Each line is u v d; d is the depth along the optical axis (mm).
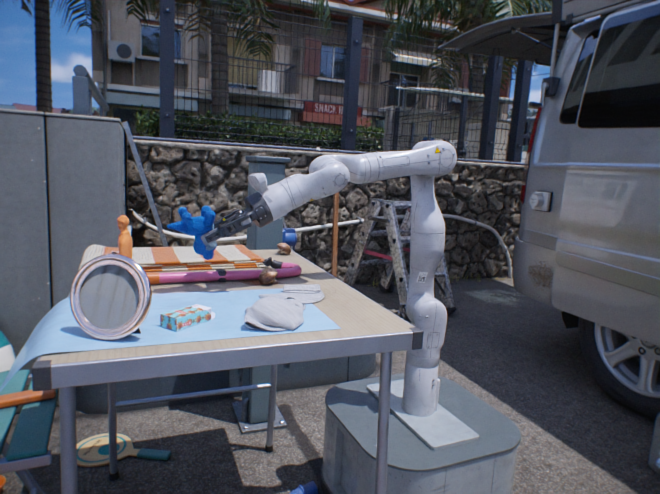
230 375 1974
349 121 3872
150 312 859
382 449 917
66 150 1706
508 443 1224
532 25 2940
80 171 1734
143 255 1252
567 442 1787
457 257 4357
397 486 1113
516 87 4521
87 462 1505
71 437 708
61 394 698
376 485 930
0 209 1644
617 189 1959
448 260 4329
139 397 1846
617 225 1958
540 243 2480
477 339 2842
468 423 1311
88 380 649
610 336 2194
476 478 1171
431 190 1283
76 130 1708
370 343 808
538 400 2110
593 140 2075
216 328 796
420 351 1285
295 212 3735
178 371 693
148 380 1852
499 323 3171
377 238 4032
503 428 1295
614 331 2199
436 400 1341
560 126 2382
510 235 4556
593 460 1682
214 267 1224
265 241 1670
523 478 1560
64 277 1771
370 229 3289
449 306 3260
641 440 1830
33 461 832
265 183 1007
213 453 1602
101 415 1795
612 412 2038
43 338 719
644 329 1871
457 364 2456
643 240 1862
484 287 4151
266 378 1757
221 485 1447
